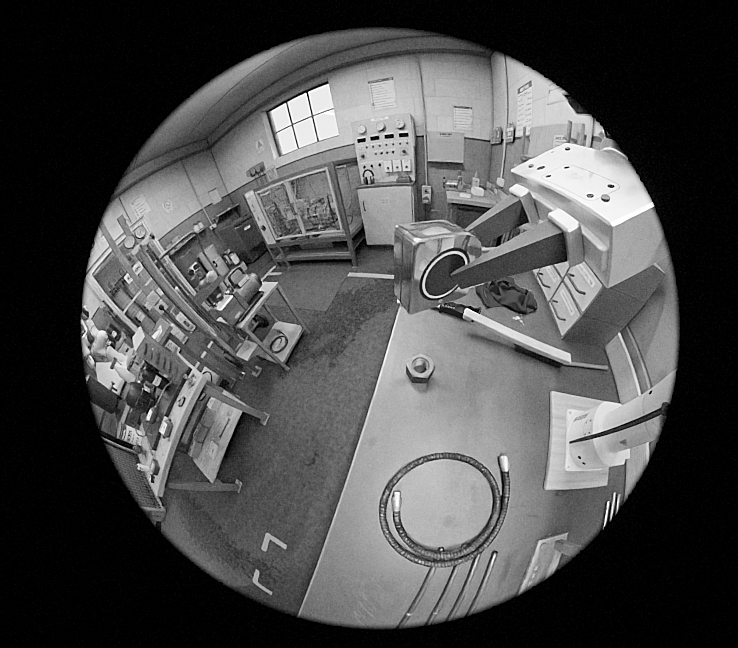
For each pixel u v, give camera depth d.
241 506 0.718
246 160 1.830
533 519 0.142
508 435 0.257
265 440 1.067
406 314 0.471
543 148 0.448
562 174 0.061
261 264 2.910
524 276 0.520
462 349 0.386
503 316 0.427
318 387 1.317
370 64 0.690
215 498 0.712
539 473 0.195
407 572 0.130
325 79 0.877
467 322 0.430
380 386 0.360
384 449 0.282
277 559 0.485
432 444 0.277
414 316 0.463
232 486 0.758
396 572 0.132
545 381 0.301
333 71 0.769
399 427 0.304
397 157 1.544
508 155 0.916
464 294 0.160
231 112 1.007
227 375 1.463
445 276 0.131
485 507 0.187
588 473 0.142
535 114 0.366
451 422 0.296
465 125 1.137
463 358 0.372
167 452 0.386
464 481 0.226
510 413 0.281
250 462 0.952
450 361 0.373
